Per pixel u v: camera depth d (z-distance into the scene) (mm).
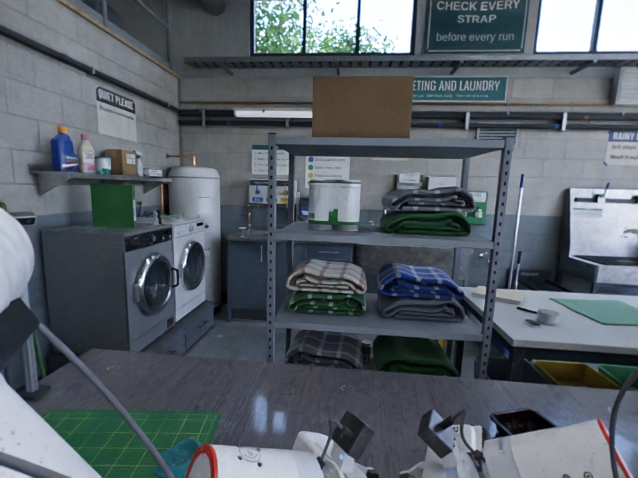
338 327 1475
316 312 1596
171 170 3629
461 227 1509
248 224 4147
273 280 1470
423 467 524
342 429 443
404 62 3502
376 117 1421
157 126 3591
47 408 922
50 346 2403
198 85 3953
